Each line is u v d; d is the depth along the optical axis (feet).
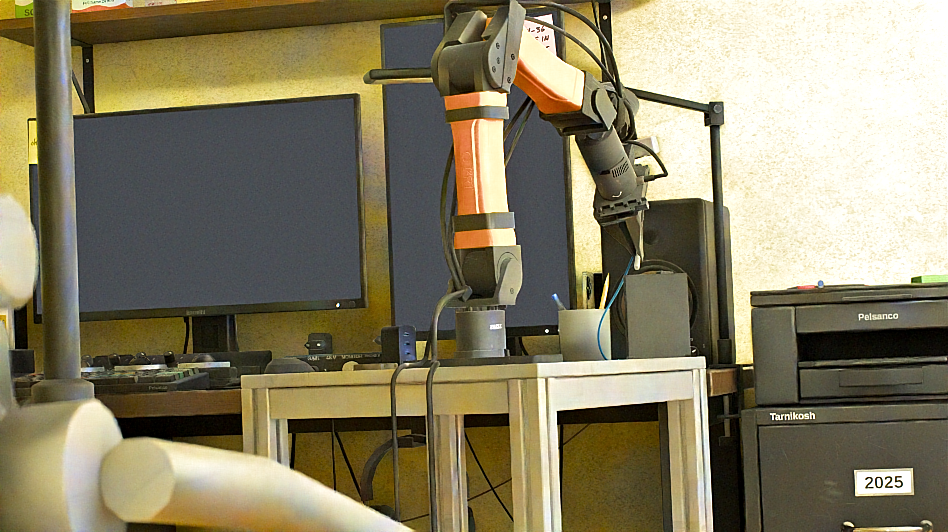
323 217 10.924
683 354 9.141
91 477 0.986
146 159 11.190
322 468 11.799
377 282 11.760
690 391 8.257
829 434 9.248
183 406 9.507
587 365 7.434
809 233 11.156
